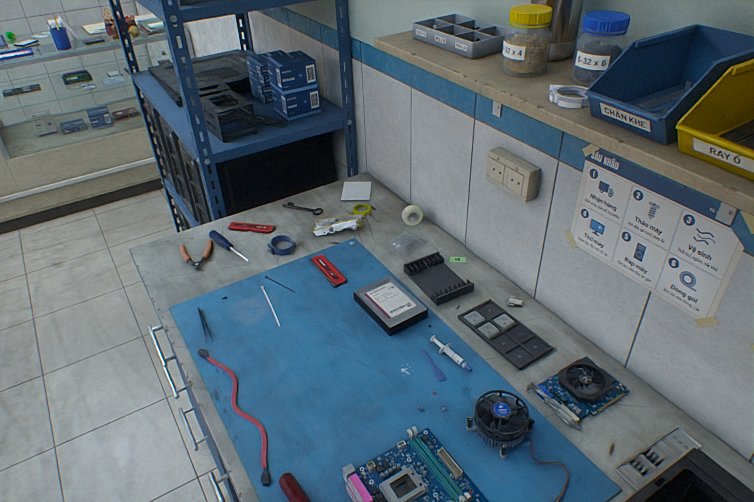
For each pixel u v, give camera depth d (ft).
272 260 4.681
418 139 4.836
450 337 3.868
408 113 4.833
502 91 2.629
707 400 3.161
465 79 2.814
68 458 6.398
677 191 2.882
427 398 3.451
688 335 3.123
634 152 2.113
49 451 6.482
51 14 13.135
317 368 3.681
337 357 3.754
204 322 4.036
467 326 3.964
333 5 5.326
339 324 4.012
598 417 3.306
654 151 2.080
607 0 2.858
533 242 3.991
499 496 2.920
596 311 3.681
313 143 6.178
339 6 5.034
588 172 3.341
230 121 5.230
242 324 4.048
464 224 4.668
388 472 3.041
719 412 3.119
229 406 3.455
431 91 4.435
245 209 6.114
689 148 2.024
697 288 2.972
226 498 5.935
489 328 3.900
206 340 3.902
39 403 7.059
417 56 3.107
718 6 2.417
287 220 5.176
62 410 6.957
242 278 4.499
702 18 2.491
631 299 3.390
